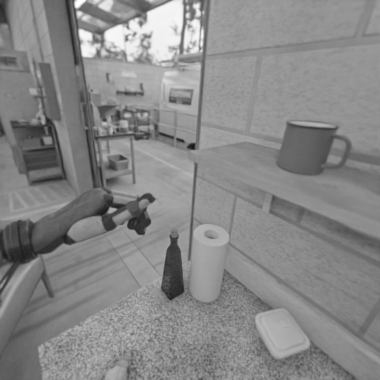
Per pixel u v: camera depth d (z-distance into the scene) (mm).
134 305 637
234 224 719
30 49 3458
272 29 480
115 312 615
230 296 680
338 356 516
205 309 636
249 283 699
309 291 559
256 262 683
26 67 3283
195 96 5219
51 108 2627
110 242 2205
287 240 575
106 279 1781
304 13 426
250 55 538
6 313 1069
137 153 5204
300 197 299
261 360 521
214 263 587
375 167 395
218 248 566
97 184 2990
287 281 606
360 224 250
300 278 571
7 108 3300
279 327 512
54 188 3276
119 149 5461
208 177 767
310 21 421
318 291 540
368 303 457
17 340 1332
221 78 623
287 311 564
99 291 1674
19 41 4385
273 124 530
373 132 386
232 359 520
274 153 491
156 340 551
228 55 588
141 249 2129
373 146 391
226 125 649
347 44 387
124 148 5571
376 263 430
